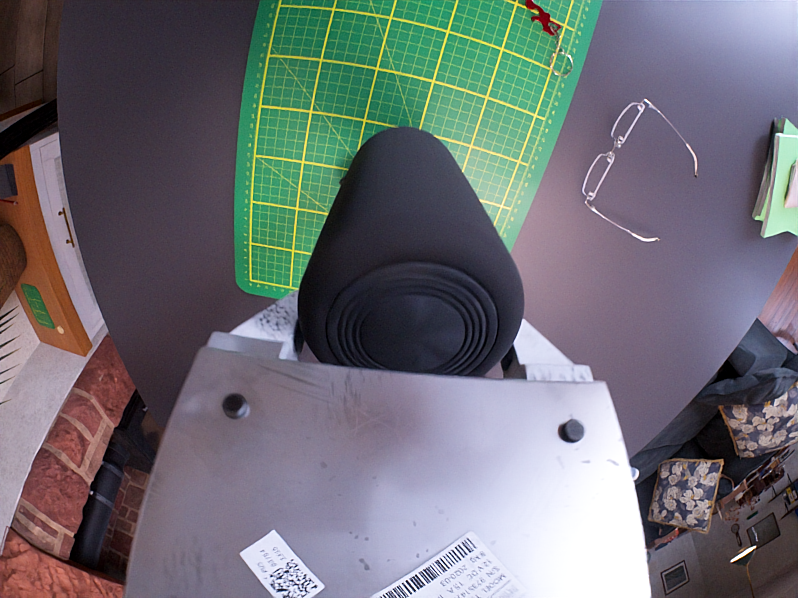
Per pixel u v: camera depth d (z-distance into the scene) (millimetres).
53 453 521
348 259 88
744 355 954
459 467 65
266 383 75
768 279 389
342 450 66
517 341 118
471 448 69
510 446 69
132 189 300
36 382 638
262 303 406
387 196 99
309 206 329
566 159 301
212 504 52
